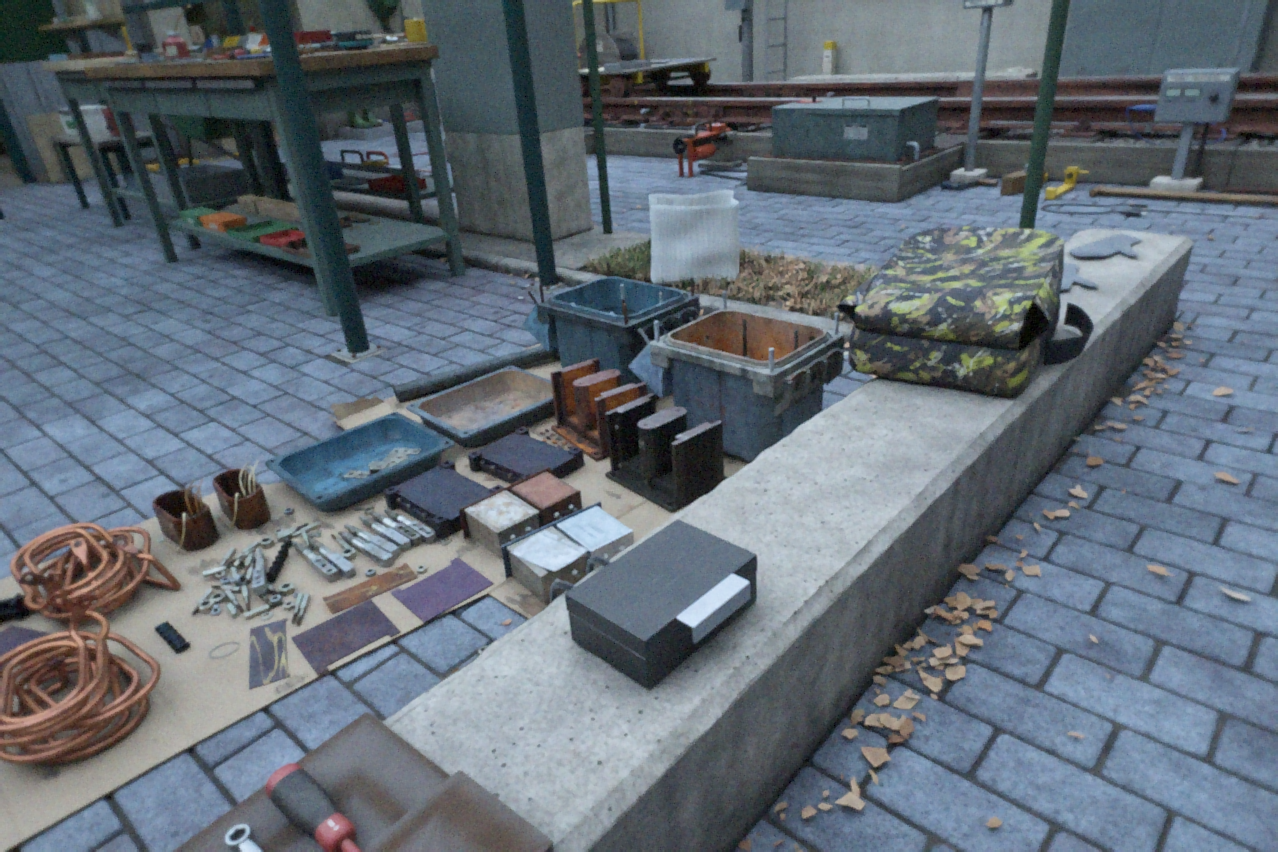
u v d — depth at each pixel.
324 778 0.820
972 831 0.987
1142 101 4.146
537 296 3.033
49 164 6.502
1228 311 2.412
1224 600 1.315
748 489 1.267
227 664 1.336
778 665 0.968
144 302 3.323
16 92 6.499
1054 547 1.476
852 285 2.698
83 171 6.673
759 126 6.022
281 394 2.361
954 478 1.280
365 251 3.080
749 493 1.257
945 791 1.038
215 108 2.960
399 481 1.820
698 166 5.255
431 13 3.484
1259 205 3.427
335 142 7.949
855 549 1.108
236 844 0.752
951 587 1.414
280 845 0.756
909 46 8.179
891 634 1.244
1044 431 1.628
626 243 3.490
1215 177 3.716
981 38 3.977
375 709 1.237
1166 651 1.227
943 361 1.500
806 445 1.372
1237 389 1.965
